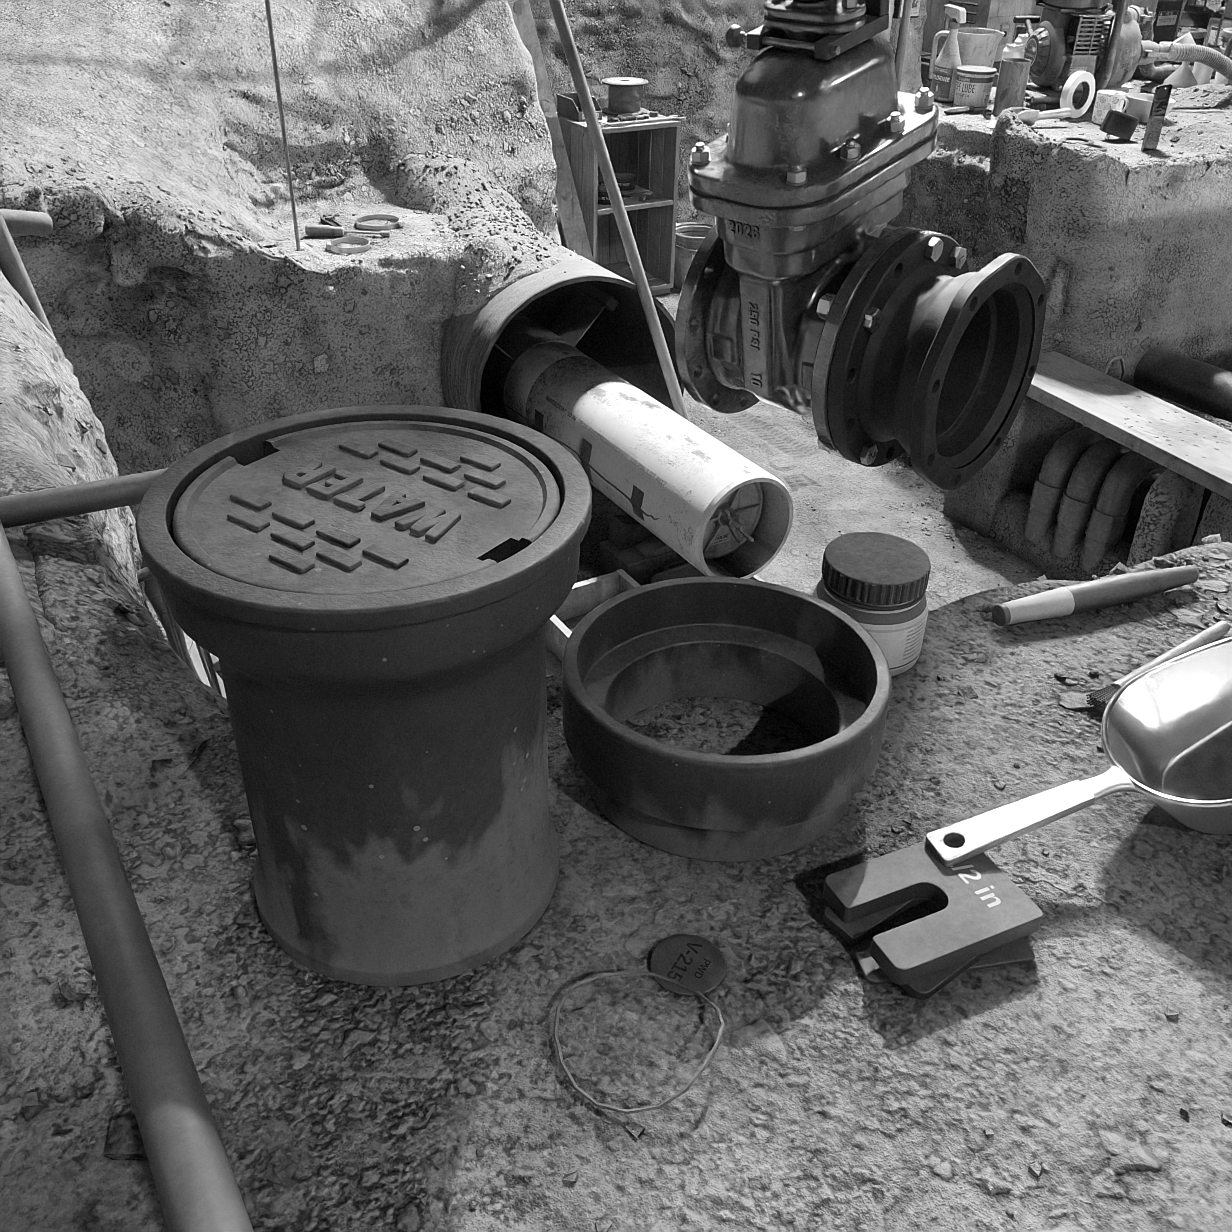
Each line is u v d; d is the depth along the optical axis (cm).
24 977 63.4
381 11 360.9
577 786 78.0
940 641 93.1
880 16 181.5
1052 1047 61.8
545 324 398.9
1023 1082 60.0
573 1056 60.7
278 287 298.0
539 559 52.4
